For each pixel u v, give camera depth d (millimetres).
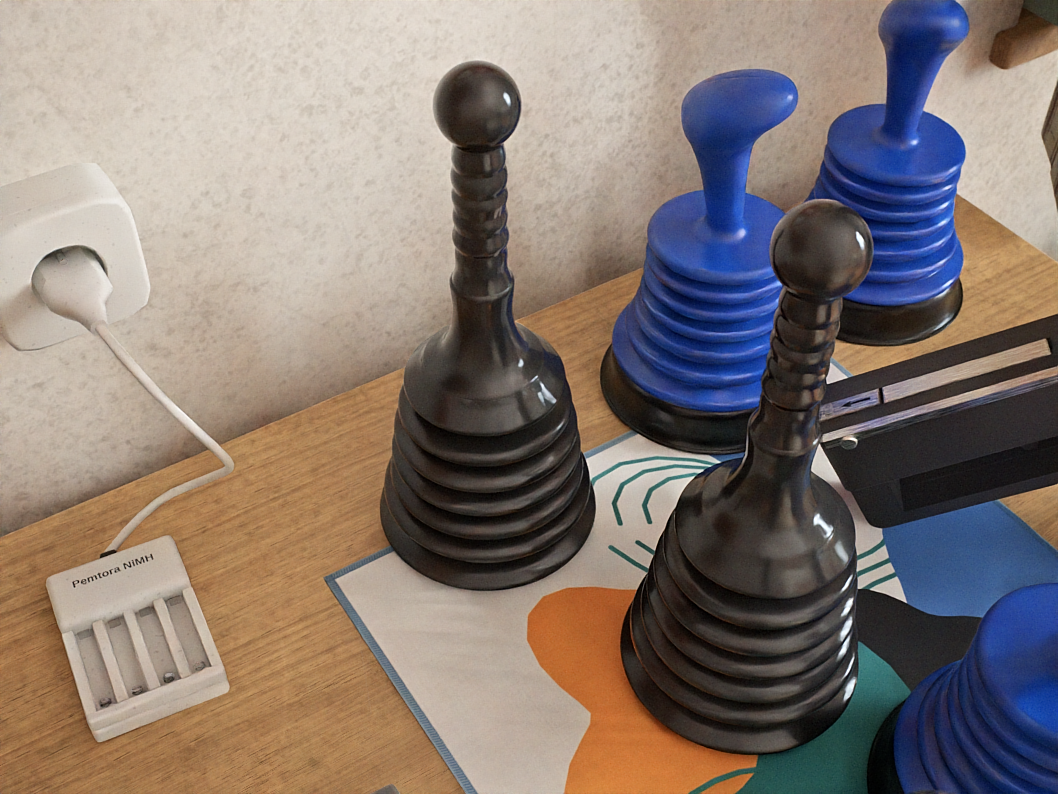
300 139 752
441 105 564
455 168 592
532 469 688
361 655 702
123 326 763
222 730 668
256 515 771
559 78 835
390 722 673
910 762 614
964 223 980
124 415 805
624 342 824
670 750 660
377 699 682
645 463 801
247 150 736
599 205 931
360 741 665
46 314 683
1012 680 549
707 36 887
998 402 681
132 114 682
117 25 647
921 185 817
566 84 842
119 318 711
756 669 621
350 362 888
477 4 763
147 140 697
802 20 930
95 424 796
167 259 751
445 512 708
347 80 745
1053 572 742
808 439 564
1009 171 1223
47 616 718
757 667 621
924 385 703
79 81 654
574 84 846
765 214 781
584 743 663
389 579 736
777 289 760
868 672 694
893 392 711
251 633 711
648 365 807
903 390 709
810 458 572
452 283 643
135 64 666
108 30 646
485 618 717
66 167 678
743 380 783
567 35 817
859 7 957
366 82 753
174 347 794
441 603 724
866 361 870
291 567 744
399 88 769
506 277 639
